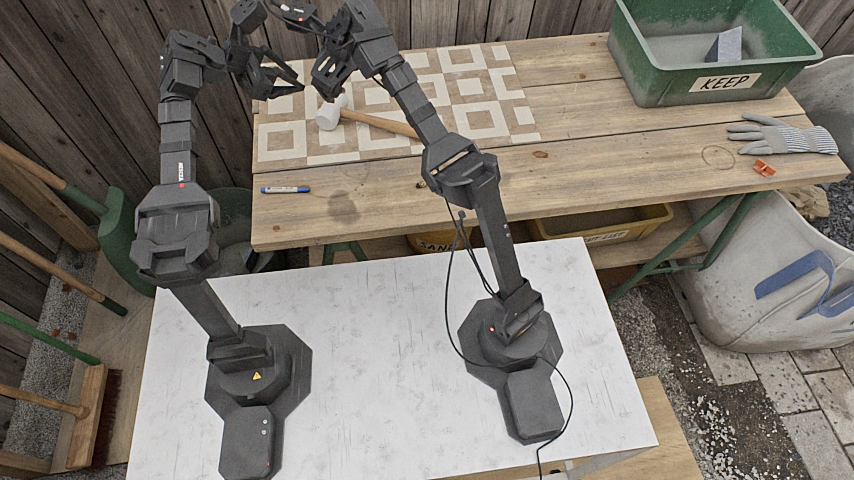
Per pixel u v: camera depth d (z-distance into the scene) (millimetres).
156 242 633
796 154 1248
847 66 1737
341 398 961
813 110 1903
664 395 1705
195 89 712
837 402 1705
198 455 904
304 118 1298
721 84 1277
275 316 1052
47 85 1449
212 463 898
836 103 1871
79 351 1631
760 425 1665
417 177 1197
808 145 1243
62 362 1755
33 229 1814
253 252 1927
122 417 1638
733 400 1709
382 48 760
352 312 1058
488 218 778
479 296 1081
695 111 1328
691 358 1788
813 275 1346
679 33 1482
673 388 1727
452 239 1490
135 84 1492
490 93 1355
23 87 1442
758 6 1396
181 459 901
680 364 1776
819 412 1685
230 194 1821
